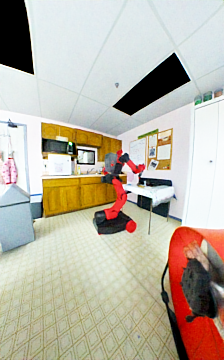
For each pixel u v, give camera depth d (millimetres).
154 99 1517
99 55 872
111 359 388
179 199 1804
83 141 2380
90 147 2797
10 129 1767
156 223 1756
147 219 1910
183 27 607
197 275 356
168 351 406
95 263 968
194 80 1085
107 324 520
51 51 802
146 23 606
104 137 2715
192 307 349
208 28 594
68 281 779
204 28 597
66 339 446
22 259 951
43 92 1341
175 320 505
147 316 555
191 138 1329
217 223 1133
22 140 1908
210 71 934
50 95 1415
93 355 398
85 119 2214
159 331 480
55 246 1177
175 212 1875
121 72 1066
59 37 693
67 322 519
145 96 1461
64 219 1871
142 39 719
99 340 450
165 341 439
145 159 2396
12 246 1061
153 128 2170
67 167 2047
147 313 571
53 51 804
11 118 1755
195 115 1258
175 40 700
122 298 666
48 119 2143
